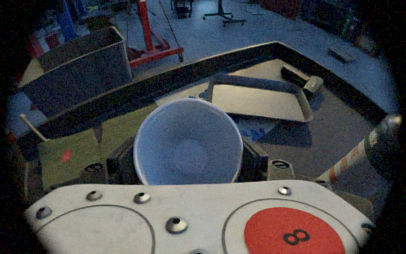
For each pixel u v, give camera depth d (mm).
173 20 3686
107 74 634
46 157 256
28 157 265
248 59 513
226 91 383
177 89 407
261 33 3137
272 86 395
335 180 178
